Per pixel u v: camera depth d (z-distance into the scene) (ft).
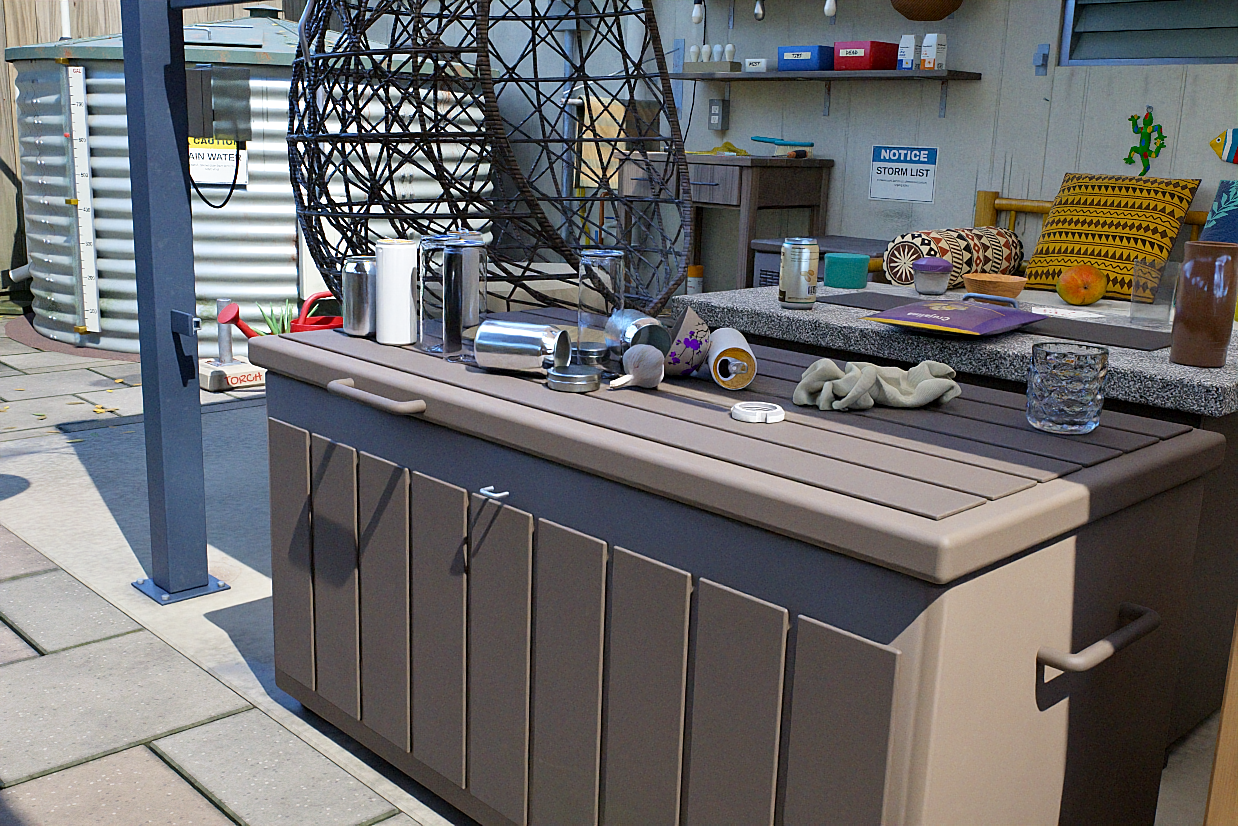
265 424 12.155
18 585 7.827
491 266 9.388
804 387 4.697
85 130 14.892
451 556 4.976
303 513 5.812
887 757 3.532
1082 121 12.969
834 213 15.392
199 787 5.562
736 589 3.891
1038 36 13.188
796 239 7.201
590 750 4.502
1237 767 3.651
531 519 4.581
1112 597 4.203
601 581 4.330
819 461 3.929
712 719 4.024
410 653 5.331
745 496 3.744
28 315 18.050
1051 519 3.664
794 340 6.904
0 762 5.692
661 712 4.197
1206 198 12.178
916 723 3.475
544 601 4.578
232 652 6.946
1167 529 4.441
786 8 15.495
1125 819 4.700
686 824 4.212
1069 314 7.293
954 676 3.504
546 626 4.590
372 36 22.046
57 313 16.017
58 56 14.830
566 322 6.579
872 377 4.646
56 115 15.273
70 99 14.916
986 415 4.675
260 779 5.625
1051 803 4.168
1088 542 3.978
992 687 3.688
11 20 18.531
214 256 15.031
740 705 3.924
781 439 4.197
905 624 3.447
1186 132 12.230
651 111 16.602
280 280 15.258
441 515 4.988
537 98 10.206
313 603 5.892
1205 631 6.081
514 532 4.653
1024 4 13.252
